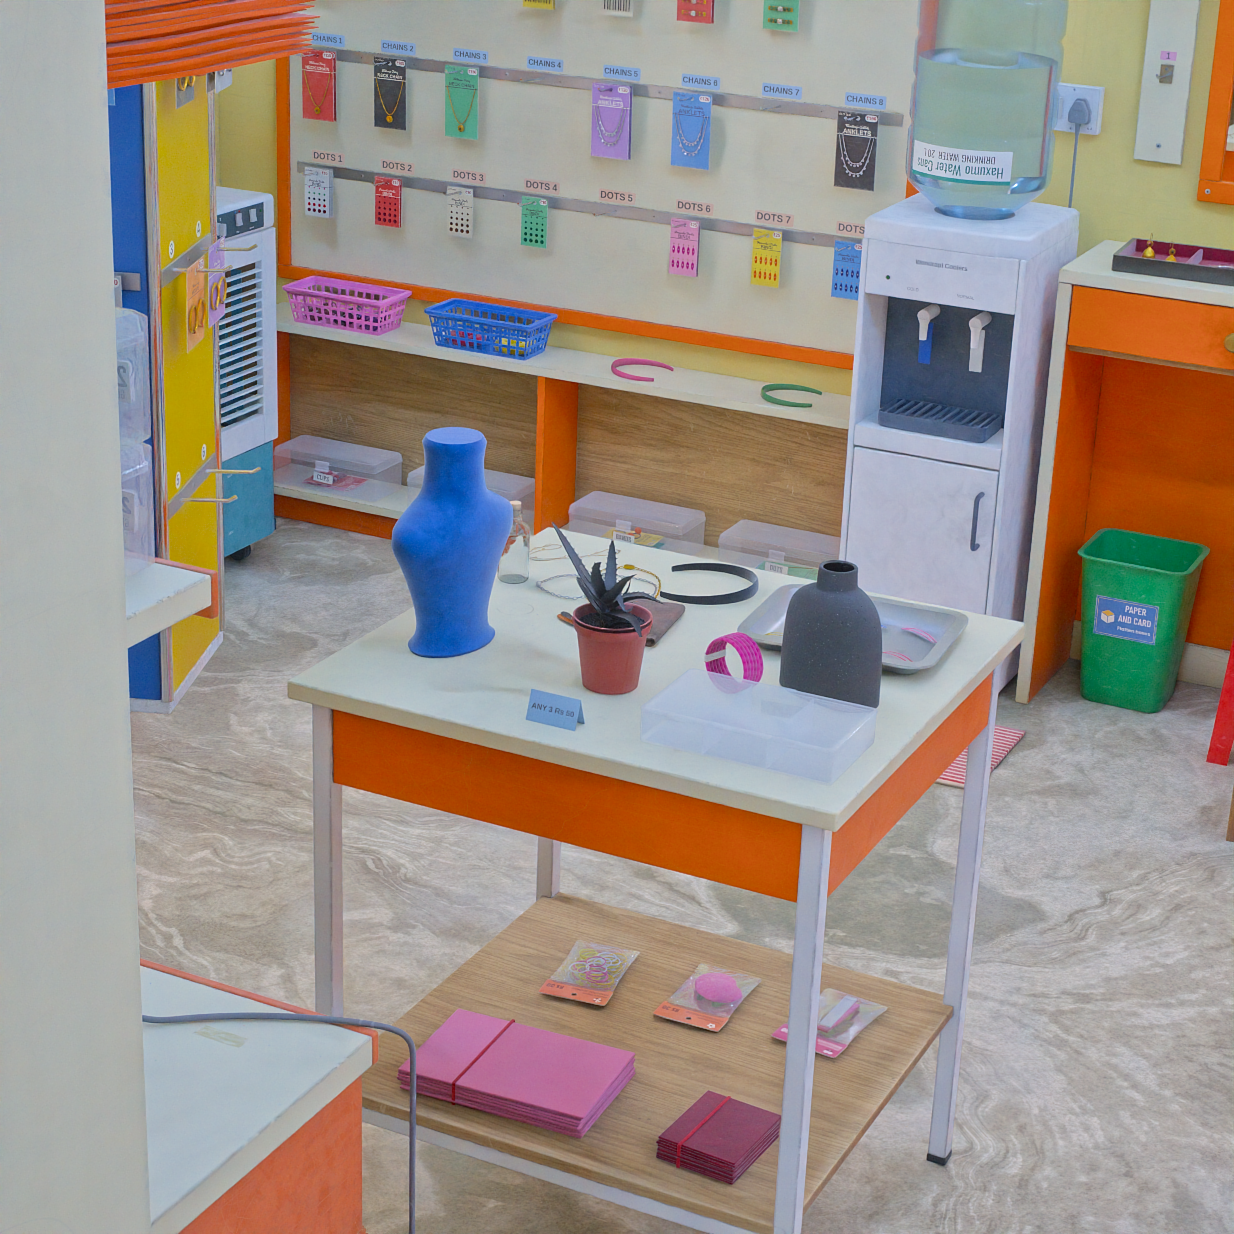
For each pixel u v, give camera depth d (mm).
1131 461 4749
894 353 4611
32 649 1100
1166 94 4497
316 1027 1795
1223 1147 3285
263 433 5151
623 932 3292
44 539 1092
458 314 5166
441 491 2746
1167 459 4715
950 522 4525
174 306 2899
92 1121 1216
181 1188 1599
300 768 4301
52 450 1085
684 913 3853
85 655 1136
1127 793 4333
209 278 2960
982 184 4337
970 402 4573
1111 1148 3274
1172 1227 3109
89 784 1159
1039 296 4424
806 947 2546
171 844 4007
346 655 2796
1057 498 4598
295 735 4432
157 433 2875
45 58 1029
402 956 3690
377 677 2739
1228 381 4614
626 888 3924
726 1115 2828
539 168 5128
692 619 2944
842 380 4985
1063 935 3831
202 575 1486
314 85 5264
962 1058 3476
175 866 3935
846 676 2674
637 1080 2947
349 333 5298
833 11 4734
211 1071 1733
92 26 1052
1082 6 4530
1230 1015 3616
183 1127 1665
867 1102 2920
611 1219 3082
